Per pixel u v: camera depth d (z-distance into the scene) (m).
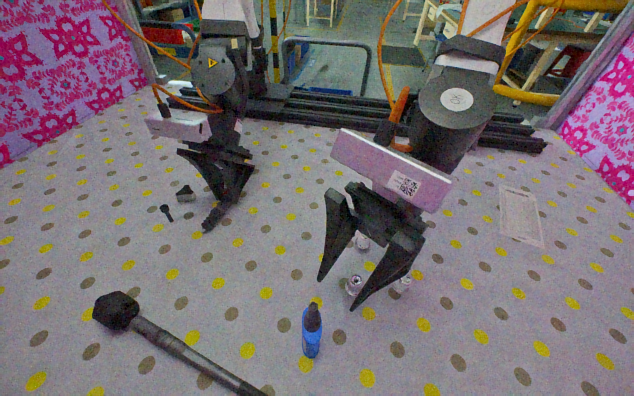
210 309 0.341
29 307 0.335
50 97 0.600
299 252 0.410
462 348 0.317
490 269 0.399
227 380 0.273
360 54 4.119
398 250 0.206
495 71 0.269
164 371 0.290
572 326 0.341
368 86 3.145
